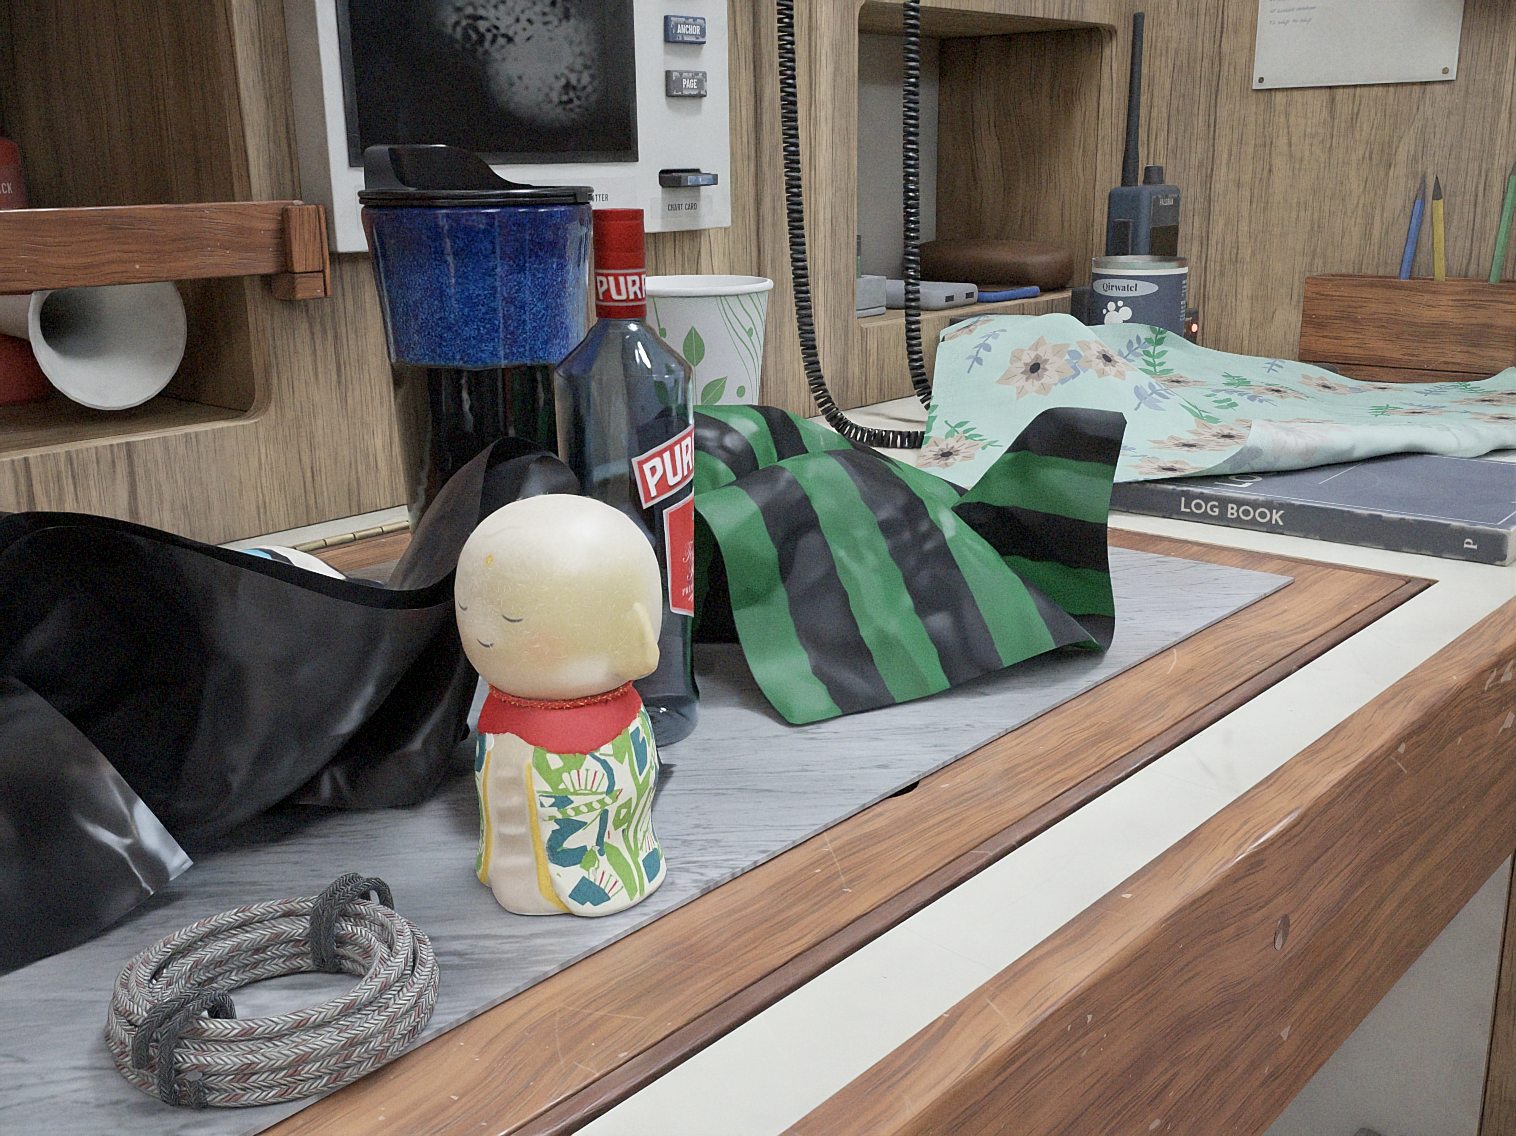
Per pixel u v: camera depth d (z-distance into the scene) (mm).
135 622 385
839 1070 295
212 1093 281
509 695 344
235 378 729
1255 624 565
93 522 349
